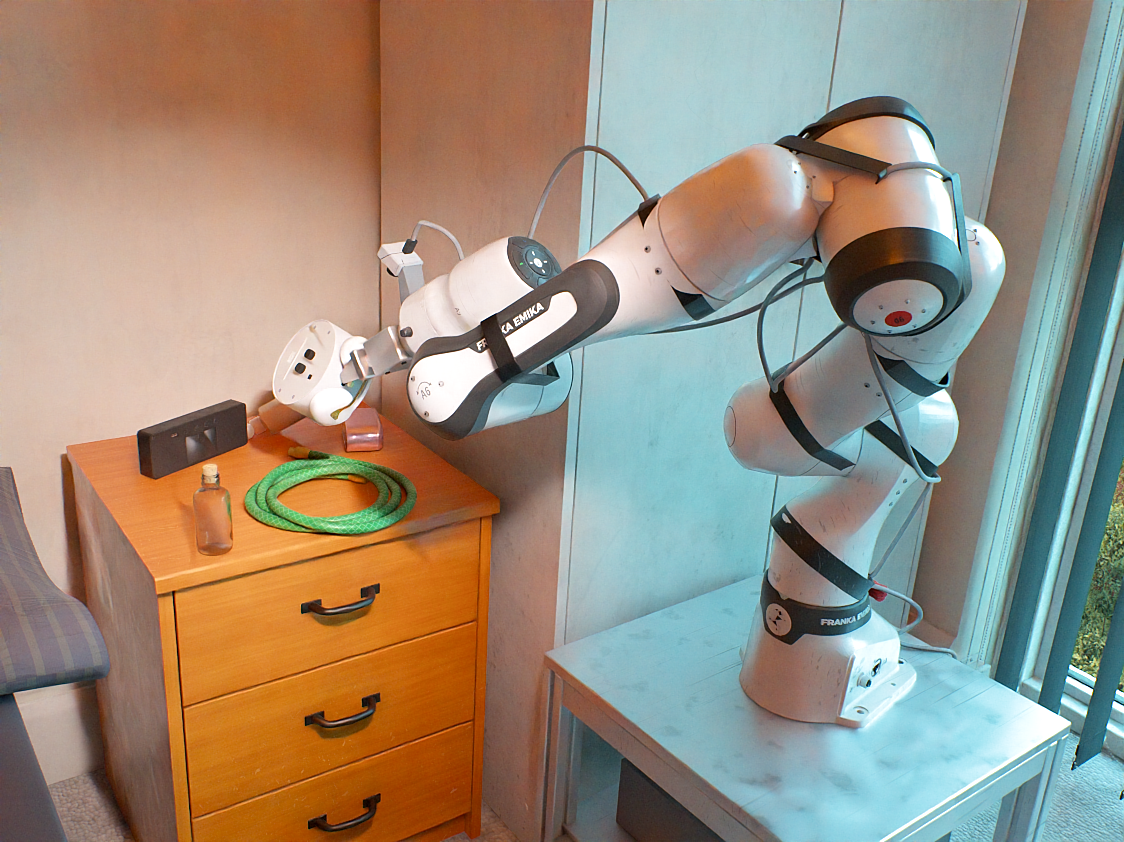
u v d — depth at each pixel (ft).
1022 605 6.078
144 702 4.361
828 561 3.865
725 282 2.969
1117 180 5.220
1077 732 6.268
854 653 3.994
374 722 4.619
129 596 4.272
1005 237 5.644
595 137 3.933
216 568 3.916
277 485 4.408
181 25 4.672
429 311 3.684
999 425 5.849
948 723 4.091
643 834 4.500
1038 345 5.784
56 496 5.015
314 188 5.243
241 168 5.013
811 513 3.921
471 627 4.759
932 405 3.772
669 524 4.828
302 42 4.987
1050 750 4.101
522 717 4.991
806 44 4.372
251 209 5.101
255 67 4.904
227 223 5.058
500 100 4.323
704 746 3.877
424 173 4.934
